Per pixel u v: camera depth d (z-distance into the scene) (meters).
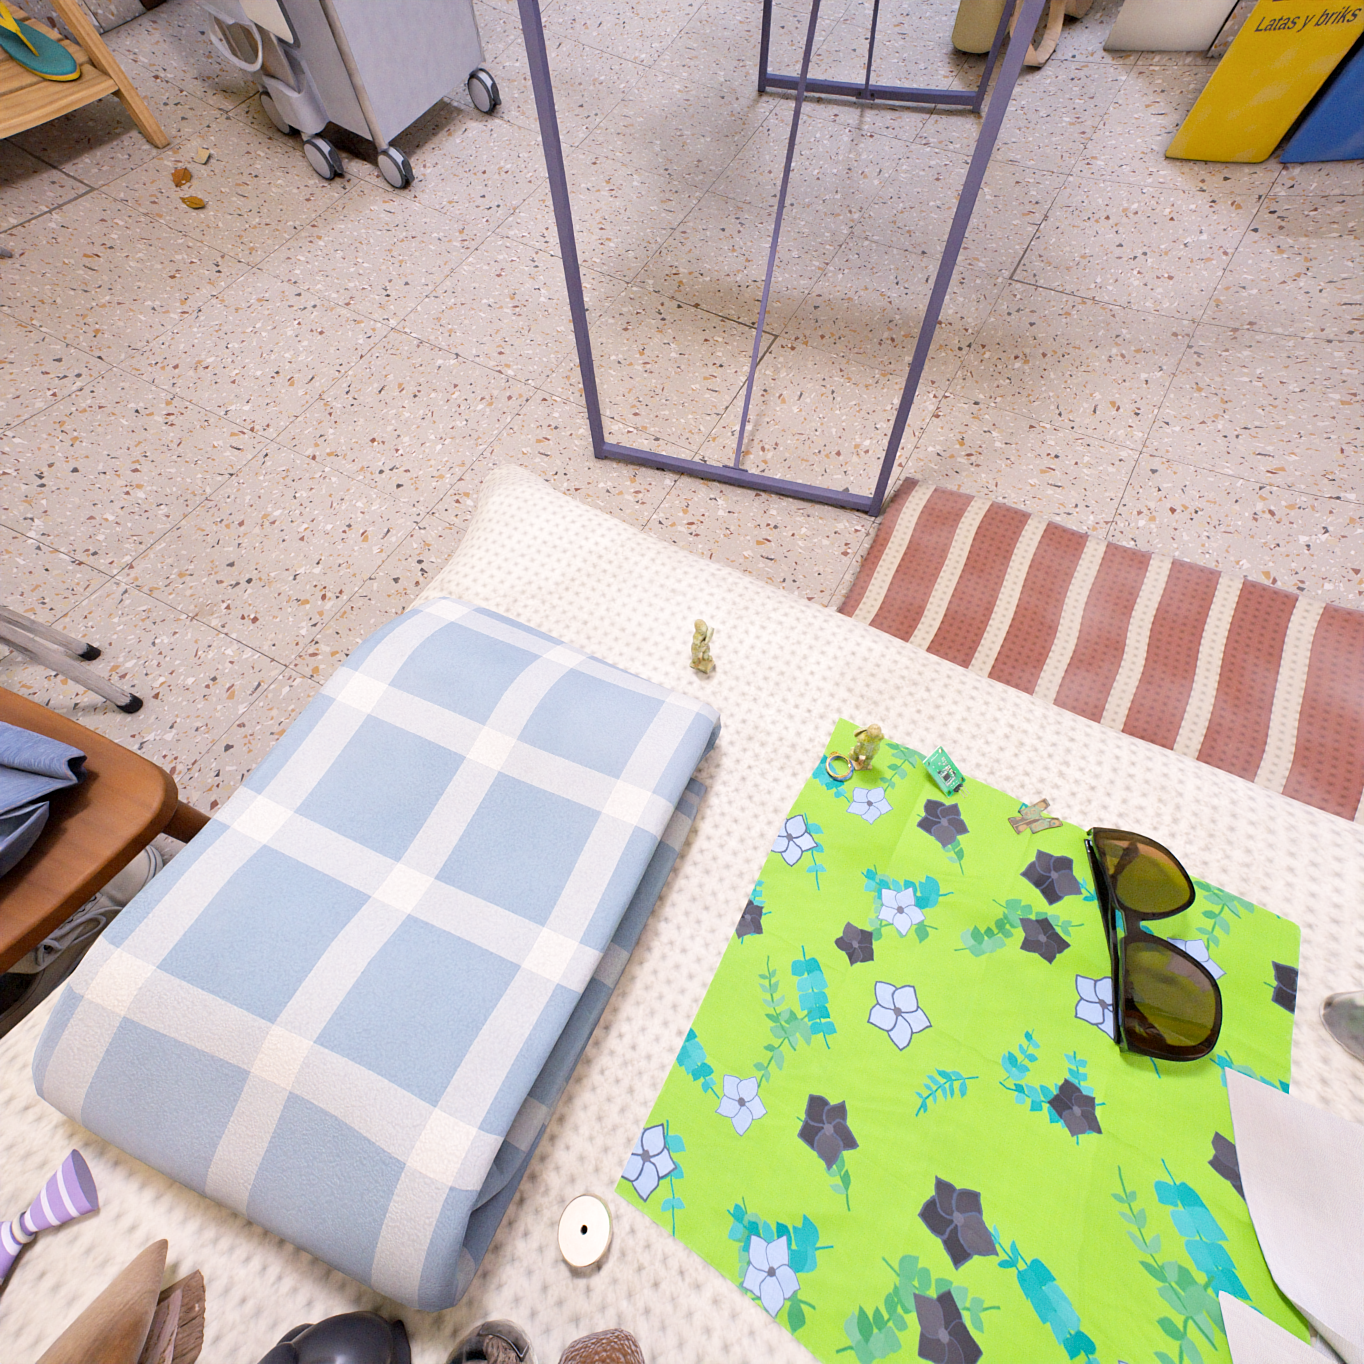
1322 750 1.297
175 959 0.496
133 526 1.576
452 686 0.602
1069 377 1.728
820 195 2.067
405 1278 0.448
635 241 1.997
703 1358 0.484
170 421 1.712
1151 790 0.641
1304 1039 0.560
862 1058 0.551
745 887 0.609
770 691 0.692
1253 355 1.730
